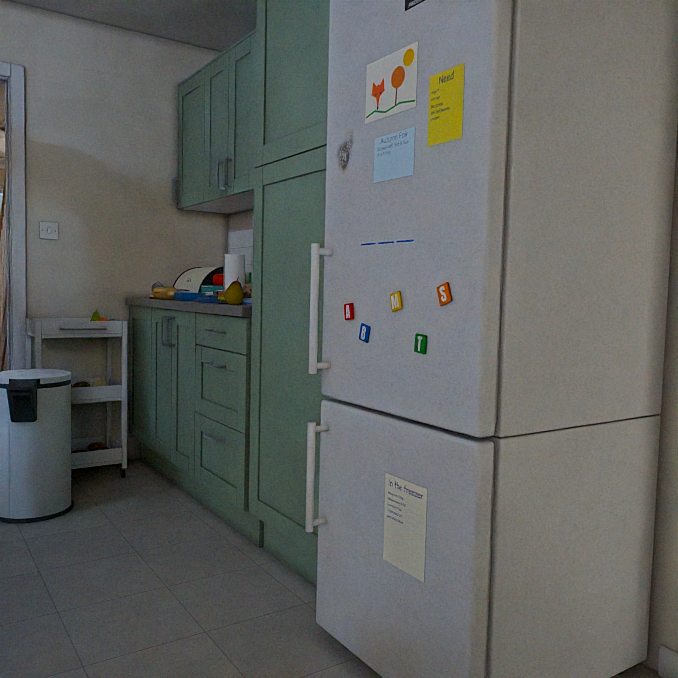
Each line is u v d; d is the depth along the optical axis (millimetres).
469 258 1306
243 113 2994
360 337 1610
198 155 3457
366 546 1617
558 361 1413
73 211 3419
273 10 2193
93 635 1814
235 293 2512
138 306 3461
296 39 2069
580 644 1528
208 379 2693
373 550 1593
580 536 1500
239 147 3035
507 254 1307
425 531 1429
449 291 1348
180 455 2965
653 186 1564
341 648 1779
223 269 3094
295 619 1930
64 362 3446
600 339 1490
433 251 1395
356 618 1659
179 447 2994
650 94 1532
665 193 1595
